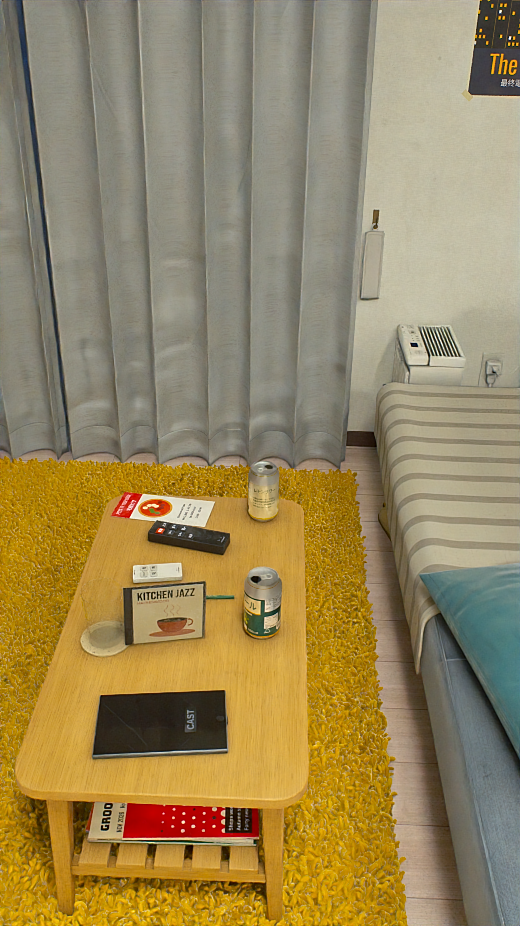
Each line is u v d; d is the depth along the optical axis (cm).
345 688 189.2
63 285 249.6
